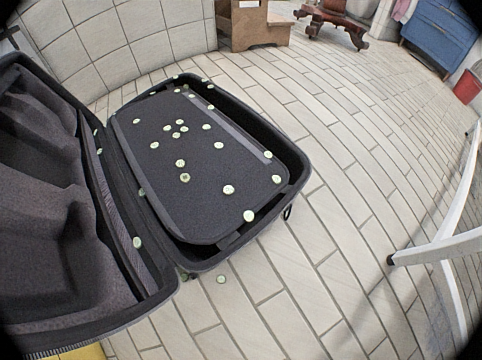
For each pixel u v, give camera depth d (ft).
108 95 1.782
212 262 0.667
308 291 0.844
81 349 0.454
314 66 1.929
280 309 0.805
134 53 1.599
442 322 0.529
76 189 0.488
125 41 1.413
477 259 0.670
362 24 4.204
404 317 0.658
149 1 1.174
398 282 0.790
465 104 2.201
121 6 1.055
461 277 0.656
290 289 0.857
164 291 0.470
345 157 1.255
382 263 0.871
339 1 1.992
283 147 0.996
